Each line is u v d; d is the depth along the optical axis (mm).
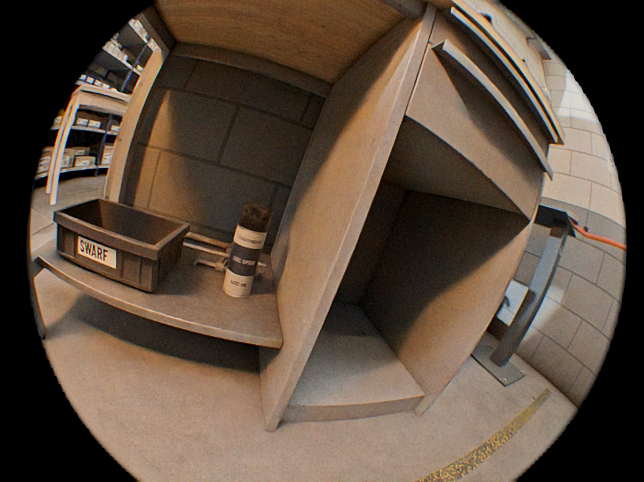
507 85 267
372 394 484
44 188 658
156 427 251
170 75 537
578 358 643
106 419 182
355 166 295
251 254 451
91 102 631
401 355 667
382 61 308
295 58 534
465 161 297
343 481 286
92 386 220
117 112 1013
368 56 386
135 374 330
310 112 729
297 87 687
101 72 979
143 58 1532
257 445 322
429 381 532
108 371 285
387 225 906
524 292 1223
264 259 749
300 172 702
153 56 476
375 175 258
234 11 313
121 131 542
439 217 682
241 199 764
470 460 340
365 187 259
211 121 648
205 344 532
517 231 419
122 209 415
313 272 338
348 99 434
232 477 231
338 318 817
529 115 302
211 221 755
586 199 807
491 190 373
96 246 280
